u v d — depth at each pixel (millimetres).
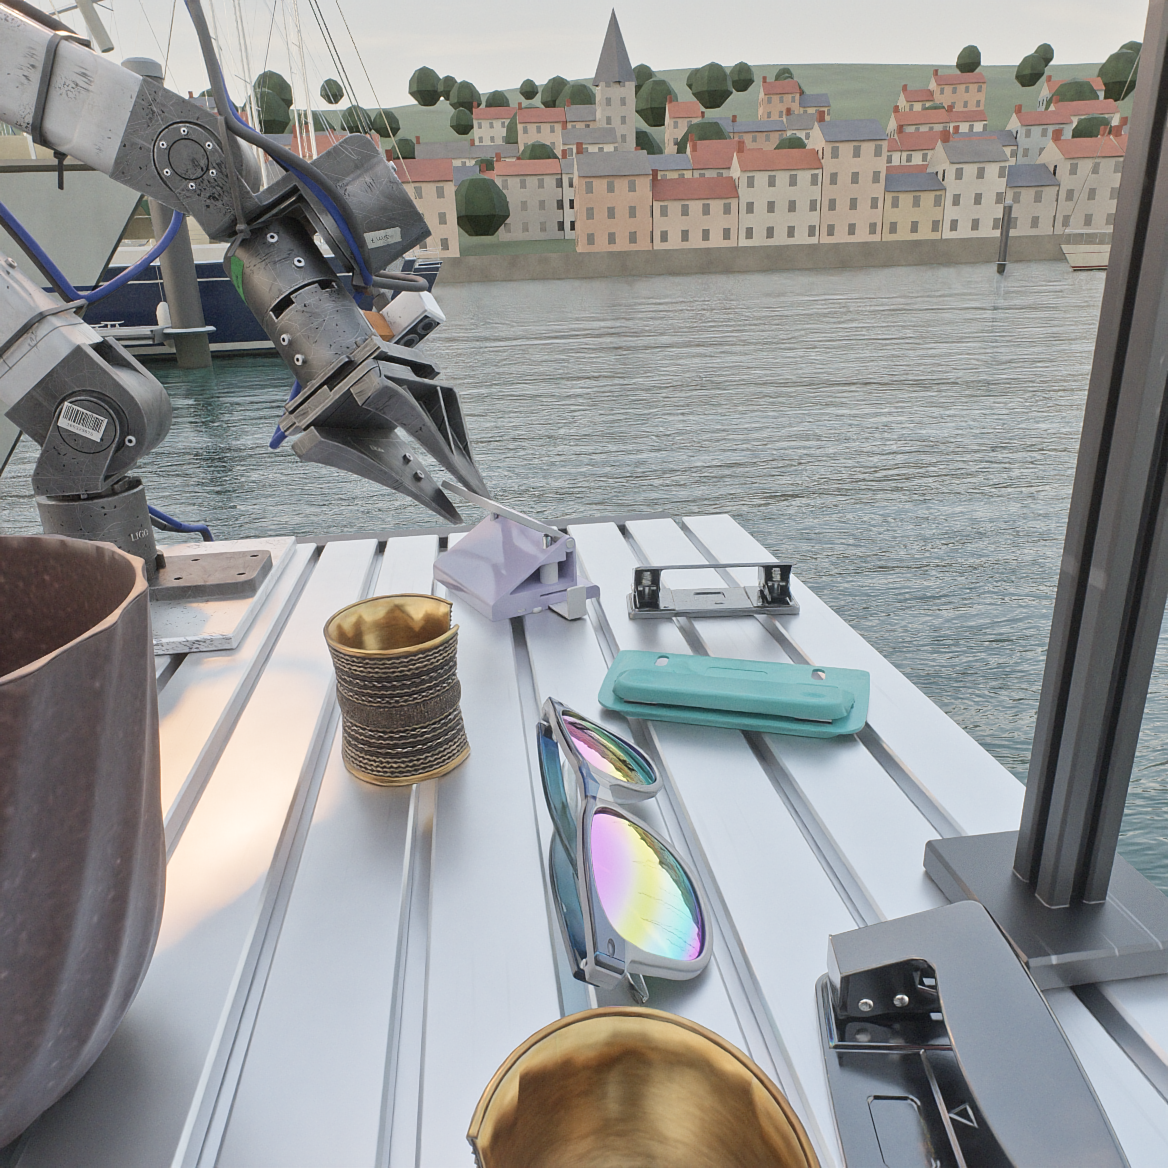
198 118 492
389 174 526
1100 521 237
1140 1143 213
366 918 297
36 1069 200
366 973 274
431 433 540
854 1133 213
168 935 293
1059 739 267
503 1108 165
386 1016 258
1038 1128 183
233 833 346
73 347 521
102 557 255
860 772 370
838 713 394
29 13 507
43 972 194
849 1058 233
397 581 622
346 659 360
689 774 374
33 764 179
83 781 194
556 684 459
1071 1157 176
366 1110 229
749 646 496
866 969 237
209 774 411
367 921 296
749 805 351
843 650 486
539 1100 174
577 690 452
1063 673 259
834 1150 214
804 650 488
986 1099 193
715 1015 254
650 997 261
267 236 527
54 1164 218
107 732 199
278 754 402
